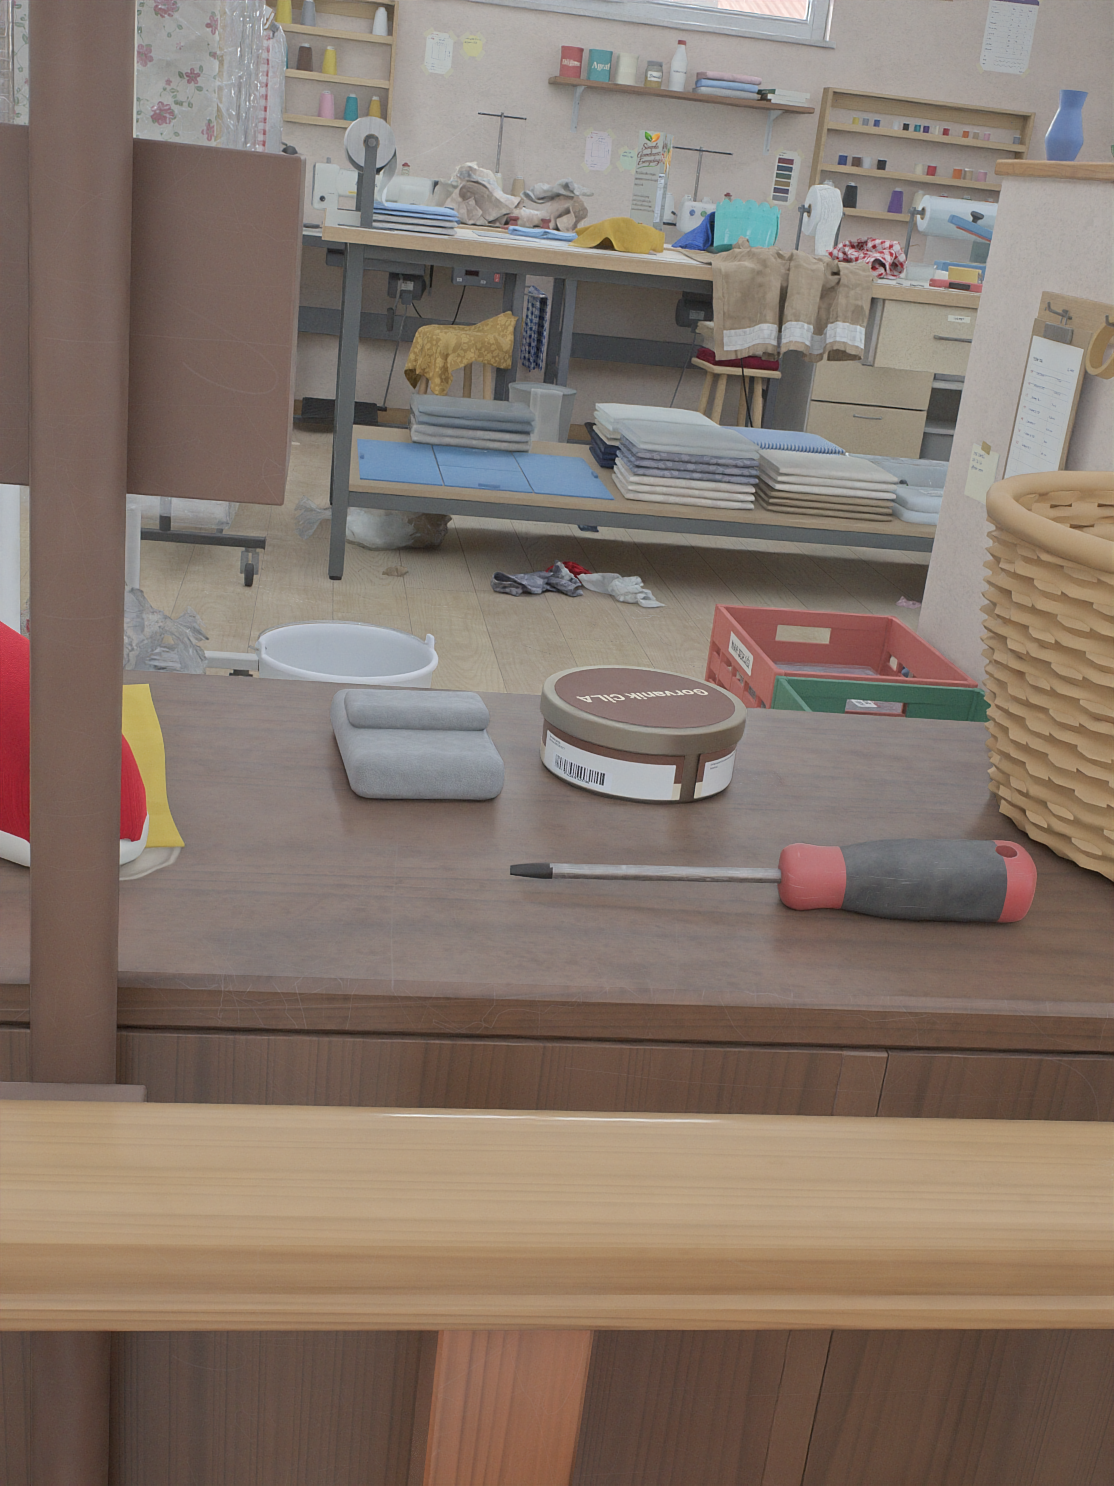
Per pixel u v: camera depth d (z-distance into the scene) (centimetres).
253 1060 55.8
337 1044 56.1
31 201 42.4
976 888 64.0
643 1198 46.1
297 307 51.9
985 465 309.9
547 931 60.7
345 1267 44.0
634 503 433.6
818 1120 51.1
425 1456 48.4
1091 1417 66.8
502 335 609.2
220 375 46.6
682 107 644.0
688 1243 45.5
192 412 46.8
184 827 66.1
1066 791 71.2
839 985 59.2
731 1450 64.8
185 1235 43.3
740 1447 64.9
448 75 628.5
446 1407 47.5
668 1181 46.8
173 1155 45.4
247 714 79.7
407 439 490.2
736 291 403.8
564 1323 46.5
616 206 654.0
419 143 635.9
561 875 64.3
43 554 45.2
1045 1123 52.5
